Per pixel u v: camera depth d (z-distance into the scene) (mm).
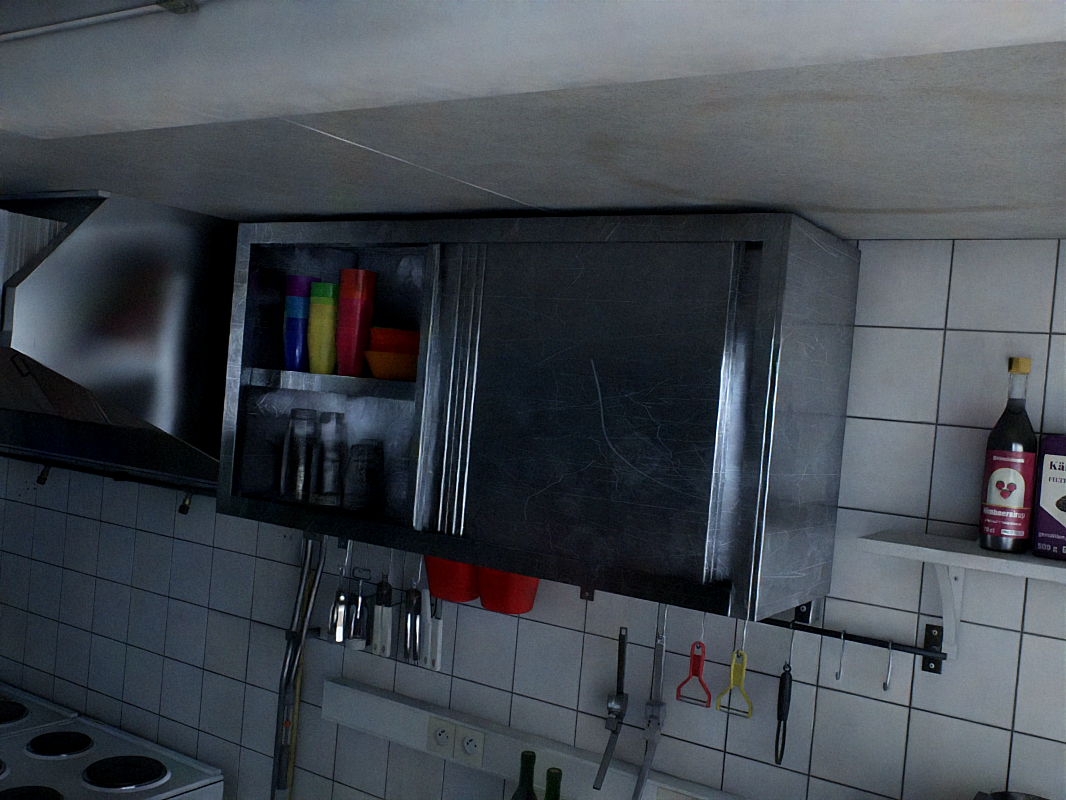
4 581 3270
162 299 2172
